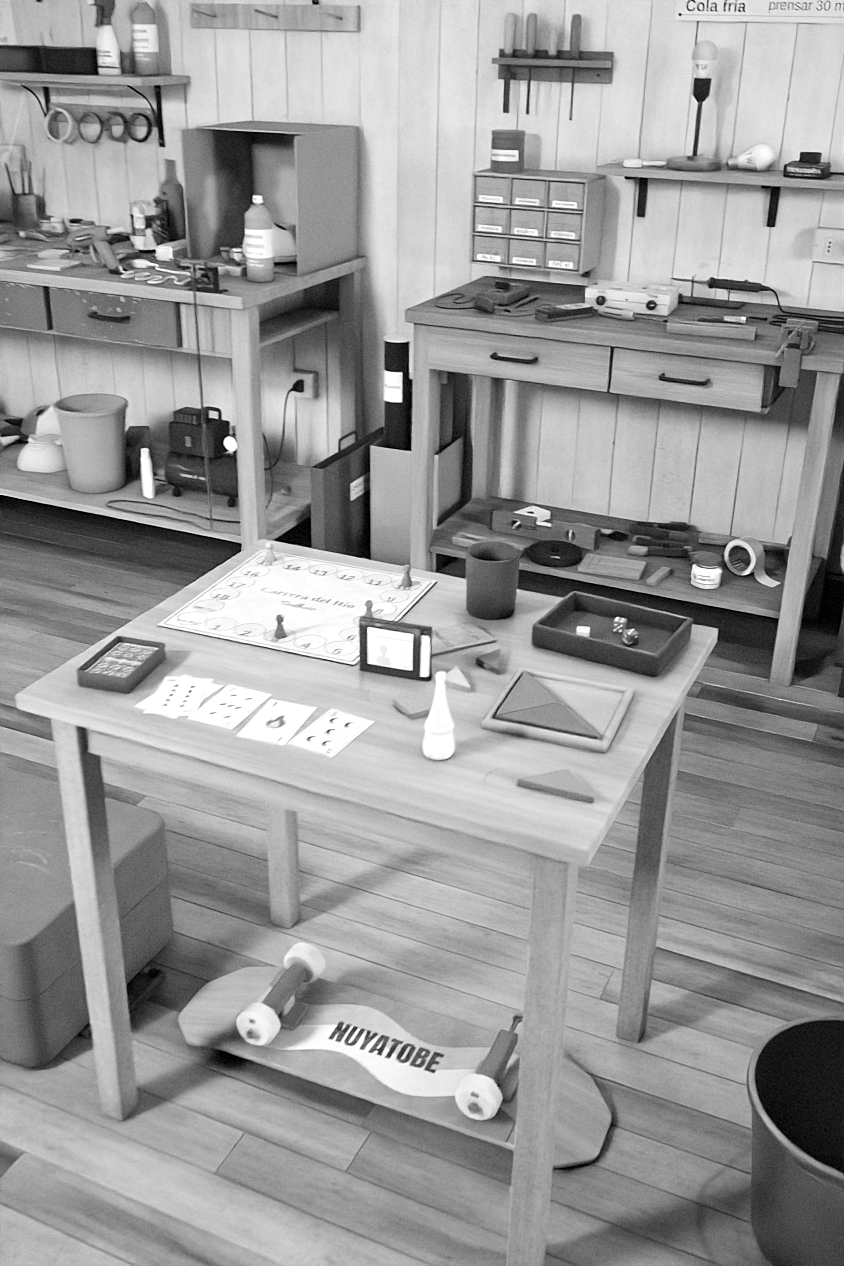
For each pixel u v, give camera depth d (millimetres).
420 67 3228
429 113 3265
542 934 1314
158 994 2000
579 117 3111
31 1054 1826
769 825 2449
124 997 1706
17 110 3789
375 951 2100
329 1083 1785
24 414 4246
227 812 2458
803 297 3054
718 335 2756
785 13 2829
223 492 3486
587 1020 1964
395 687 1504
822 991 2032
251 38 3389
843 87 2843
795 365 2626
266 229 3072
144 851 1967
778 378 2809
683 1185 1689
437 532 3324
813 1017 1637
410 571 1818
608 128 3092
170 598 1721
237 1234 1610
